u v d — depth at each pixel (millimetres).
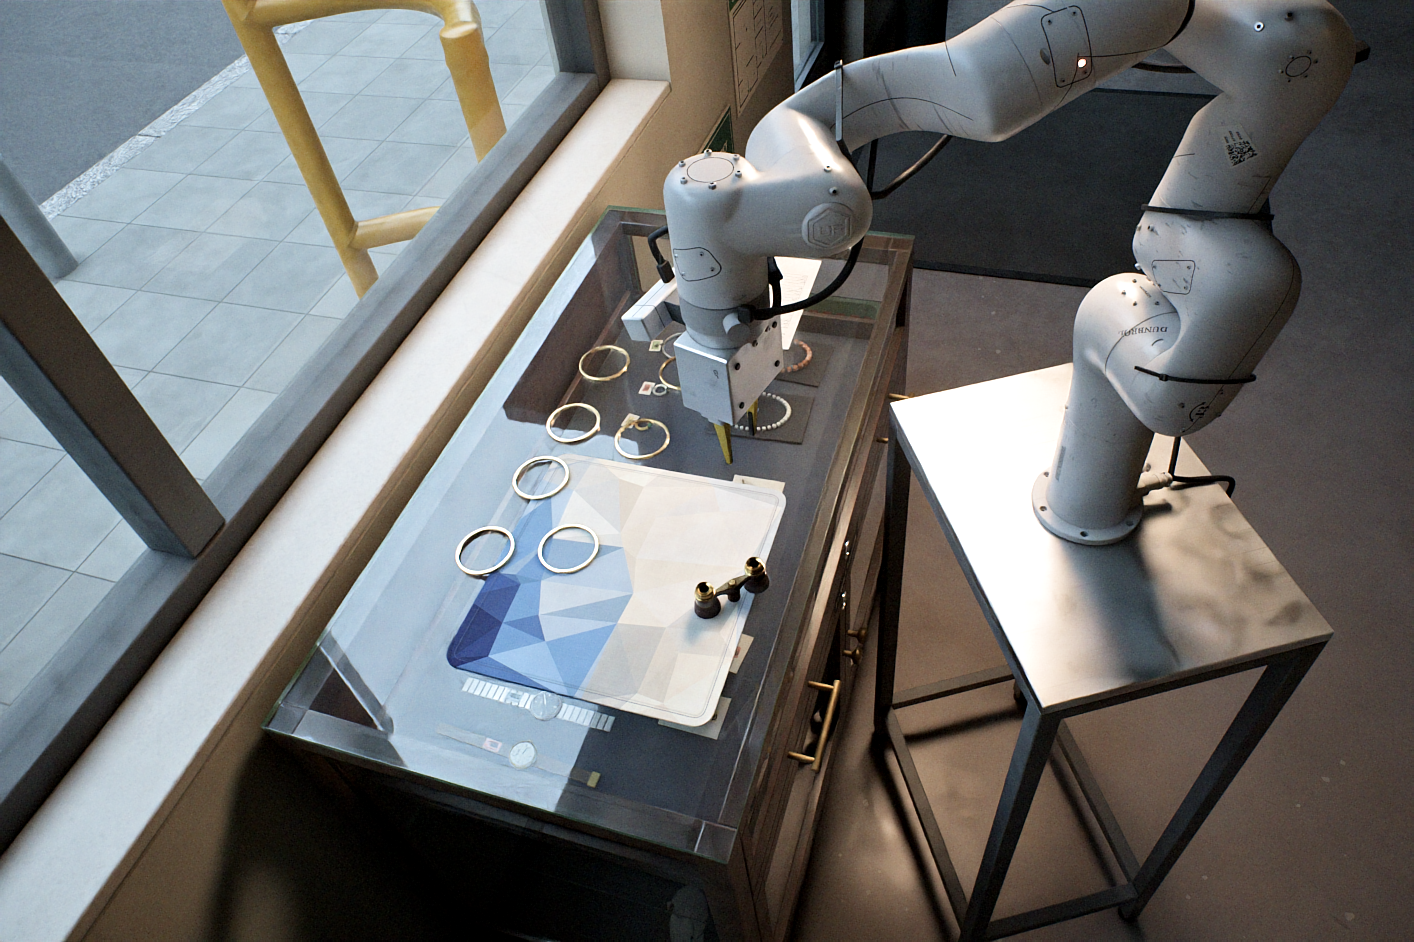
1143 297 910
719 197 704
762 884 1099
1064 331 2724
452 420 1330
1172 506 1128
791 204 706
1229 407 2471
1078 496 1074
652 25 1813
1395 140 3234
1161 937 1645
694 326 797
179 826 958
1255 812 1774
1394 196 3022
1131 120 3456
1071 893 1707
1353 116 3359
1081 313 956
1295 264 785
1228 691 1941
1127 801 1809
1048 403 1260
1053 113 3536
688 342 816
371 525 1189
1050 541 1110
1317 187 3090
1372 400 2443
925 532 2285
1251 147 770
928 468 1202
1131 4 661
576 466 1235
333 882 1227
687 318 799
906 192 3261
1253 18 687
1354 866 1696
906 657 2062
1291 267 781
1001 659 2038
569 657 1041
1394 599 2050
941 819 1818
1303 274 2803
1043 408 1255
